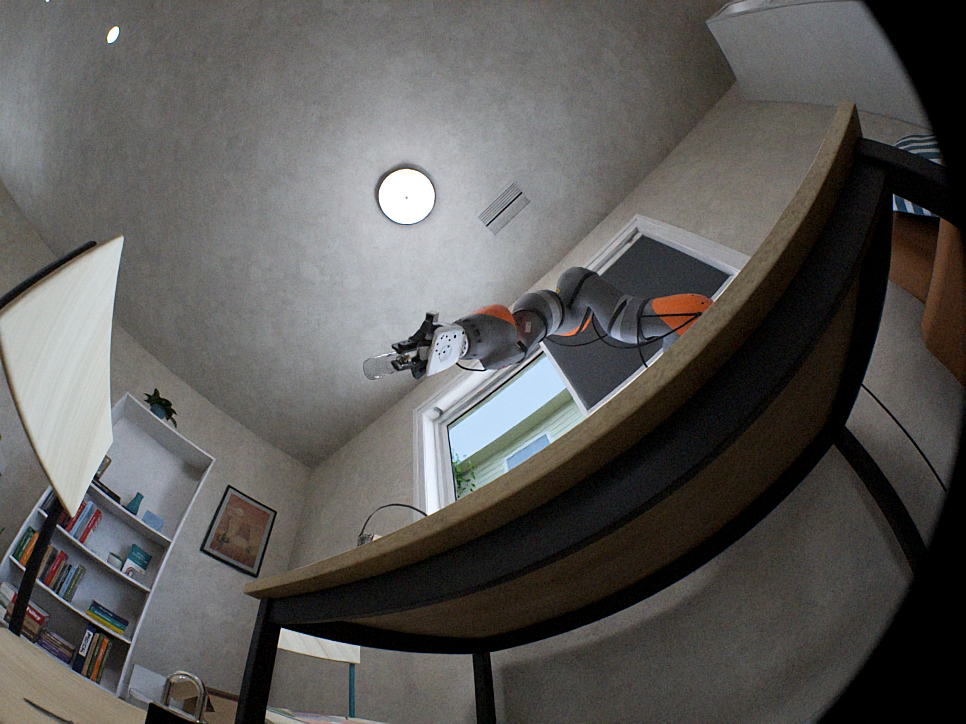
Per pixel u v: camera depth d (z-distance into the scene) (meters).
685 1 0.792
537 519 0.230
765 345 0.139
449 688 0.625
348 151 1.569
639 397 0.189
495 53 1.271
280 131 1.496
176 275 1.903
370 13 1.164
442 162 1.597
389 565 0.301
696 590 0.387
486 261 1.867
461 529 0.255
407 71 1.347
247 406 2.463
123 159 1.461
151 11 0.931
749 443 0.228
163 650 0.858
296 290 1.969
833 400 0.220
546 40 1.197
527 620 0.528
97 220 1.651
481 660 0.571
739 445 0.226
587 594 0.448
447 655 0.743
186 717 0.078
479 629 0.546
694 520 0.317
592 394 1.131
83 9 0.684
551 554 0.197
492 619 0.484
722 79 1.048
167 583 1.217
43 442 0.155
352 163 1.602
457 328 0.663
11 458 0.807
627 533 0.295
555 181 1.614
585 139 1.474
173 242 1.787
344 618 0.304
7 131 0.998
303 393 2.371
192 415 2.236
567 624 0.514
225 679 0.958
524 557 0.212
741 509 0.353
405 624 0.487
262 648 0.337
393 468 1.847
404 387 2.324
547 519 0.223
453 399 1.940
